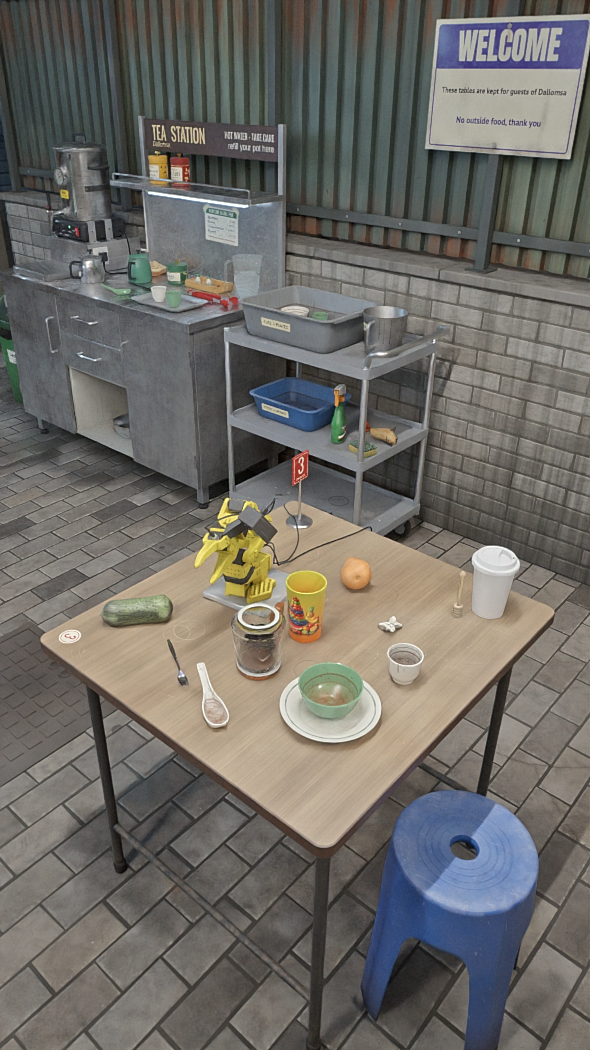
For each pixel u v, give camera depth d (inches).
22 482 148.16
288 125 129.57
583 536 117.16
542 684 100.50
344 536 74.31
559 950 69.83
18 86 171.63
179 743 51.35
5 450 160.70
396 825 59.86
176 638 60.88
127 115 152.72
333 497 131.56
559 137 99.78
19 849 78.17
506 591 62.10
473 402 120.84
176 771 87.18
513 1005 65.56
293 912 72.66
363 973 65.79
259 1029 63.68
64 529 133.07
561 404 111.40
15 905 72.92
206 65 135.39
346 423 117.51
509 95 101.86
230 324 126.87
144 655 59.06
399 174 119.12
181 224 144.72
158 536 131.36
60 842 79.06
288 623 62.71
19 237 186.24
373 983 63.21
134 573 121.78
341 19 116.09
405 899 56.74
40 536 131.18
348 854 78.05
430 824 60.07
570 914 72.76
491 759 72.22
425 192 117.56
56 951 69.16
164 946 69.60
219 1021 64.20
